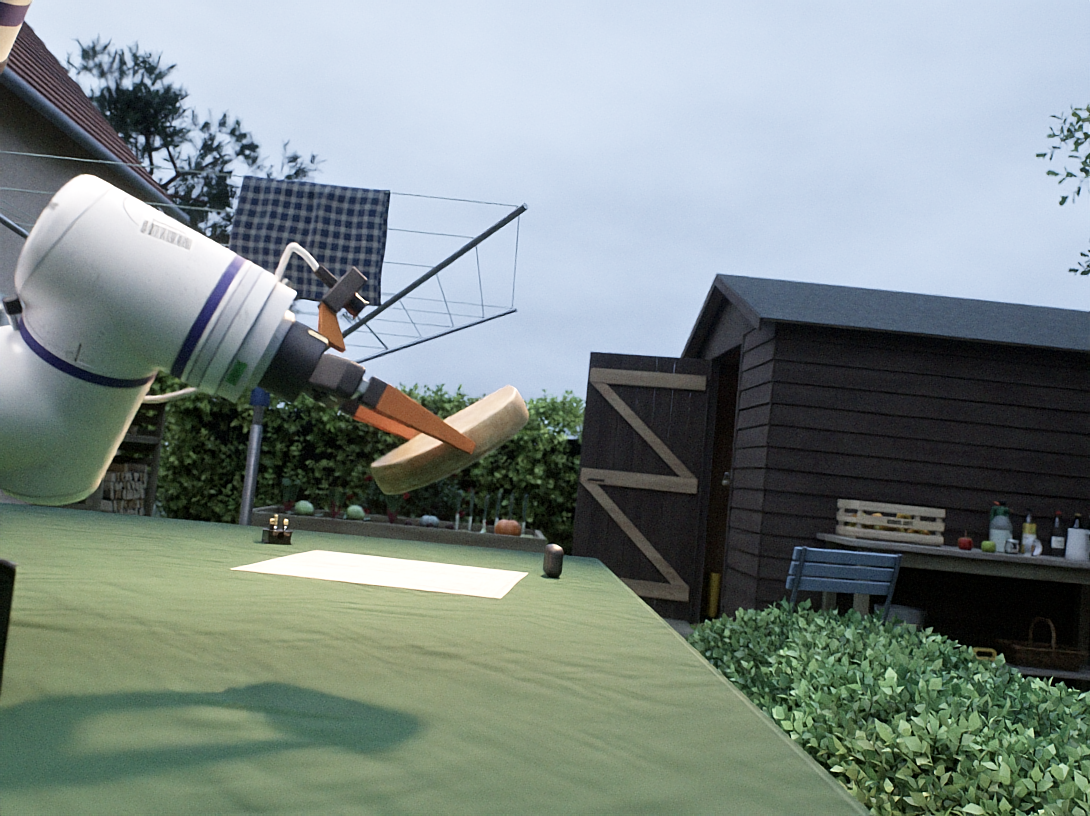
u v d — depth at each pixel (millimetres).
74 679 603
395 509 8436
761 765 560
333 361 718
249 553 1414
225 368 700
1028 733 1246
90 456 743
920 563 5129
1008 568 5139
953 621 5703
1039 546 5312
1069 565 5110
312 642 793
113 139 10139
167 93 14738
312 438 10617
